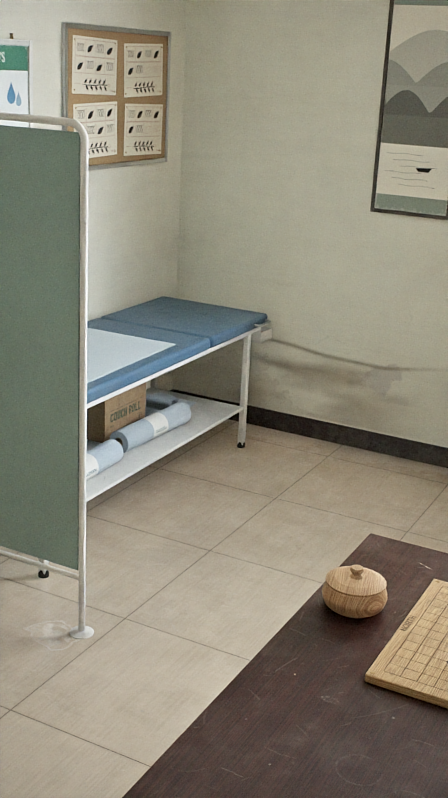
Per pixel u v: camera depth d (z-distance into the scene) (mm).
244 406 4950
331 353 5038
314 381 5122
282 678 1862
